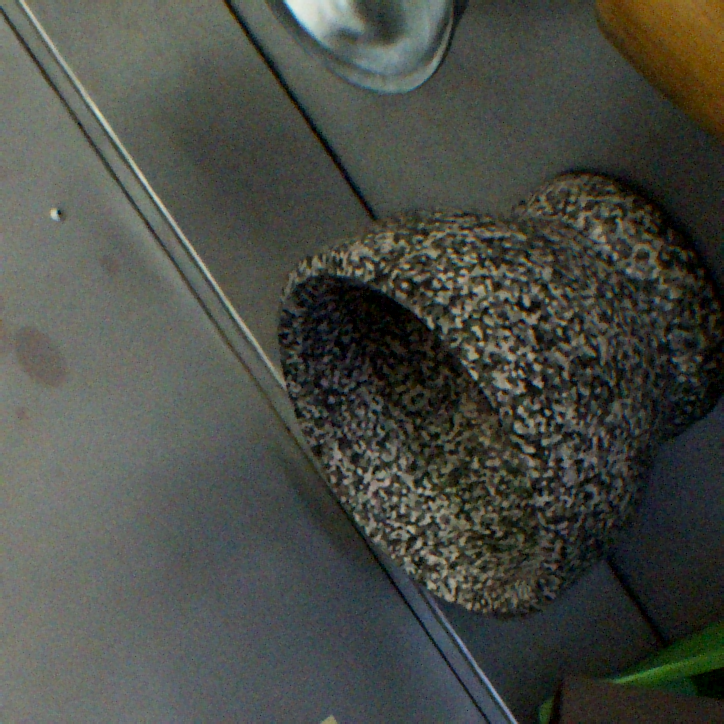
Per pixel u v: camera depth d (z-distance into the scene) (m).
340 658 0.853
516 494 0.785
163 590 0.837
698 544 0.819
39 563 0.824
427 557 0.779
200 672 0.835
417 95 0.804
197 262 0.850
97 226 0.859
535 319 0.674
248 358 0.858
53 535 0.828
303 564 0.856
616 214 0.722
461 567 0.771
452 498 0.793
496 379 0.665
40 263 0.848
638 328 0.706
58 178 0.858
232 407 0.861
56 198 0.856
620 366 0.687
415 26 0.760
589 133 0.733
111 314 0.853
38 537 0.826
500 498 0.787
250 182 0.863
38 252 0.849
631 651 0.872
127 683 0.825
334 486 0.794
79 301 0.850
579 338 0.678
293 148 0.871
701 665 0.700
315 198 0.870
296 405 0.783
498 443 0.793
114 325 0.853
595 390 0.678
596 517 0.694
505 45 0.743
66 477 0.834
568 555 0.694
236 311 0.850
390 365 0.791
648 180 0.721
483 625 0.855
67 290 0.850
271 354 0.850
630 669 0.806
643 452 0.701
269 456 0.861
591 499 0.687
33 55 0.867
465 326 0.666
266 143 0.868
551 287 0.682
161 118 0.857
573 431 0.674
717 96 0.615
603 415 0.681
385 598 0.864
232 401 0.861
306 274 0.721
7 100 0.858
